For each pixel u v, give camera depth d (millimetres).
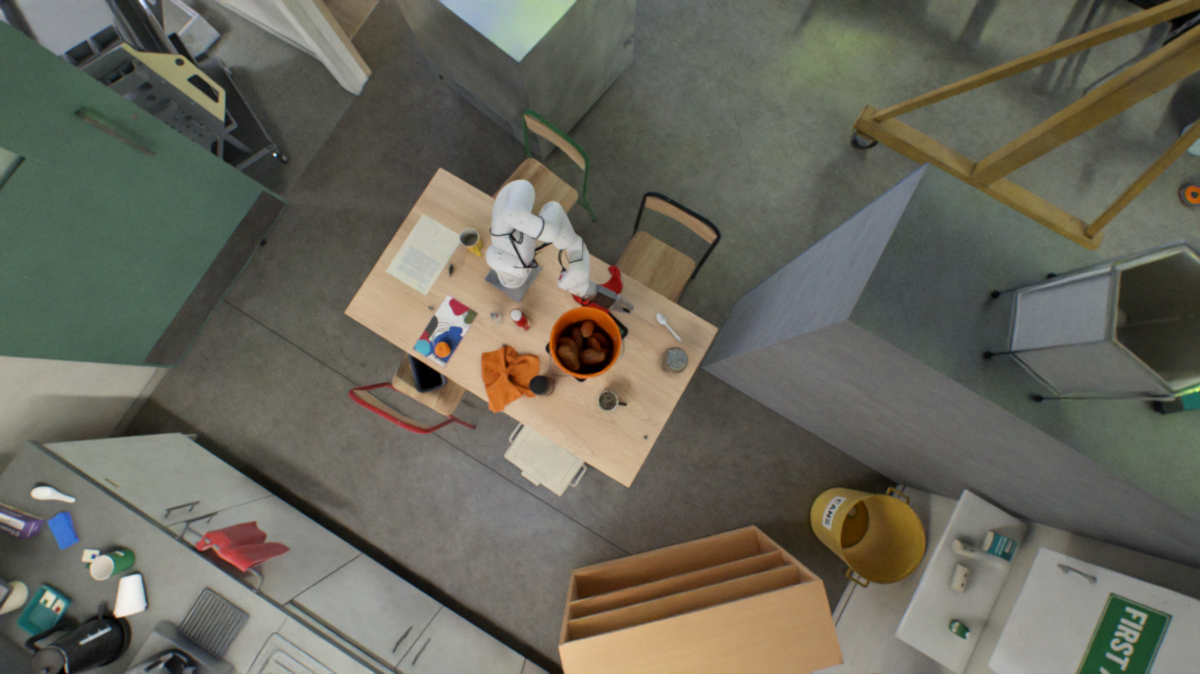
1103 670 1373
